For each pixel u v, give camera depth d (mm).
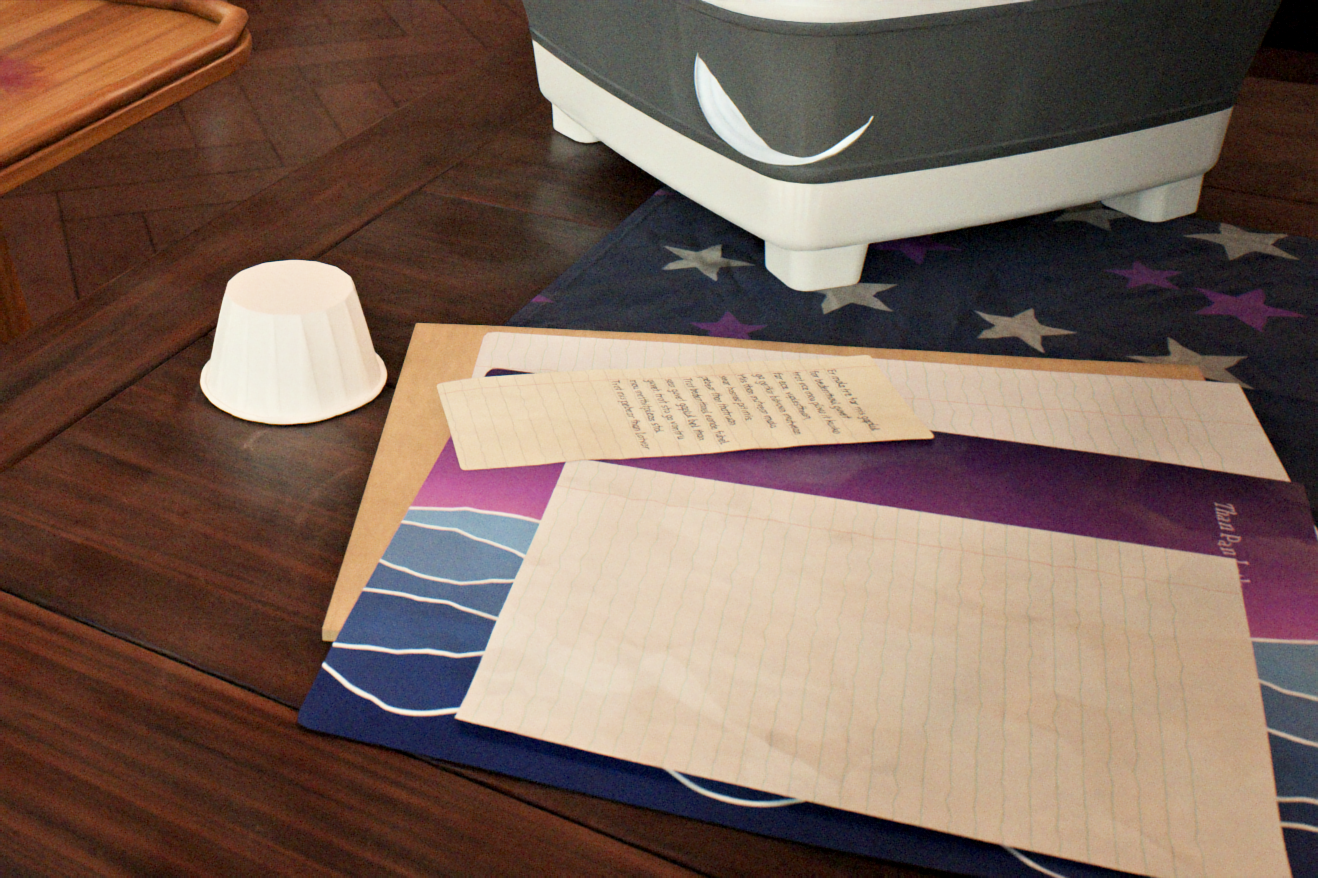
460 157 938
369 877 464
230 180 2926
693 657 533
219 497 638
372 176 917
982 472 620
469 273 803
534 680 527
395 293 787
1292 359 696
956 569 567
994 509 599
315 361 685
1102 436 639
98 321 774
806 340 728
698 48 757
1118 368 686
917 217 761
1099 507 597
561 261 811
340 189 902
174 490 643
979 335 725
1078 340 718
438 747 507
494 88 1036
